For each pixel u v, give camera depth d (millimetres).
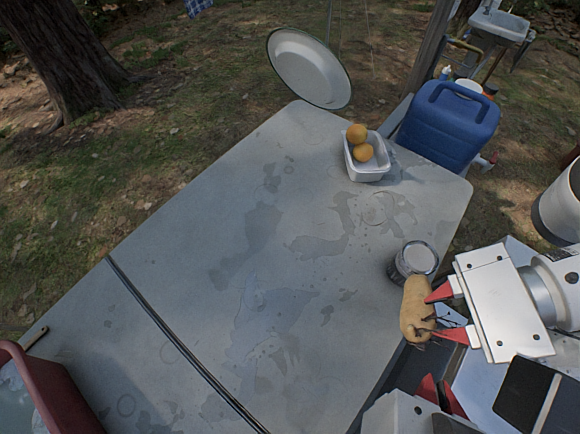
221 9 3590
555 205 246
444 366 877
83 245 1485
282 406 463
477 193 1579
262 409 461
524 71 2451
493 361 215
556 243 289
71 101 2091
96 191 1718
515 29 1319
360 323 541
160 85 2422
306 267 614
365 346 515
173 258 638
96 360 510
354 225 668
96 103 2224
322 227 669
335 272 604
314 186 740
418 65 1299
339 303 566
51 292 1329
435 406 187
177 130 2013
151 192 1683
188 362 510
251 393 477
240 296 582
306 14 3290
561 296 200
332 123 886
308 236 657
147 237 672
